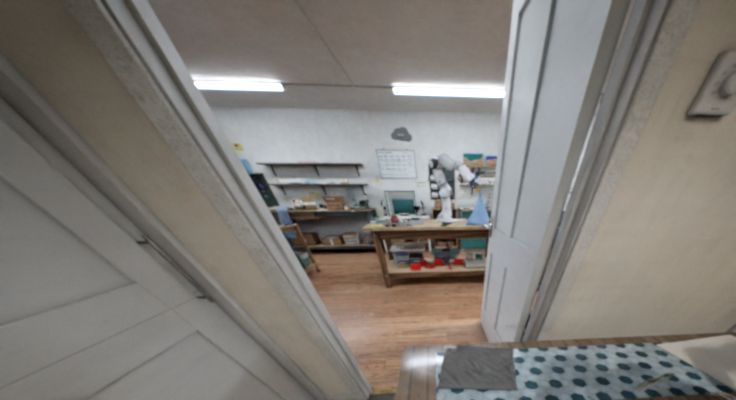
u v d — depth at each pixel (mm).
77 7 349
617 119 516
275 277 715
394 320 2222
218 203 555
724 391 615
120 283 506
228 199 550
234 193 556
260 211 621
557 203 729
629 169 583
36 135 429
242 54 2007
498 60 2103
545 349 777
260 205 623
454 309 2426
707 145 558
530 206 924
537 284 967
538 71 746
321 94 2850
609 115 532
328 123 3481
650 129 526
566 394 606
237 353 771
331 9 1507
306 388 1191
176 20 1604
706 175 609
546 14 674
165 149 484
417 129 3616
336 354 1033
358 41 1832
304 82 2531
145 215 550
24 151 395
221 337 720
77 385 429
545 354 753
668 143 549
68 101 424
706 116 511
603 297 913
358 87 2619
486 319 1897
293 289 763
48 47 379
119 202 526
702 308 1013
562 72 646
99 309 466
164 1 1442
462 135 3715
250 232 610
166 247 608
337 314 2330
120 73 398
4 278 370
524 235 1009
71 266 440
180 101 450
